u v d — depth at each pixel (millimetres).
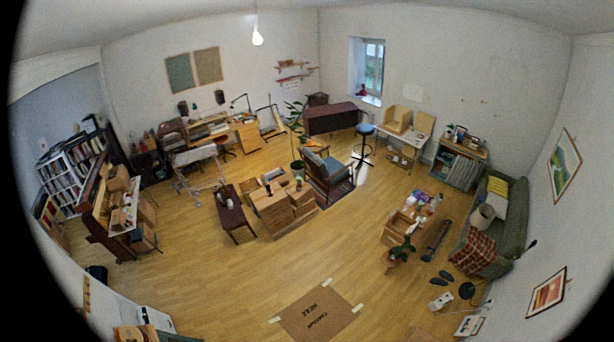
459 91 2664
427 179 3094
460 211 2314
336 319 1144
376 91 4583
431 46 2825
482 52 2183
